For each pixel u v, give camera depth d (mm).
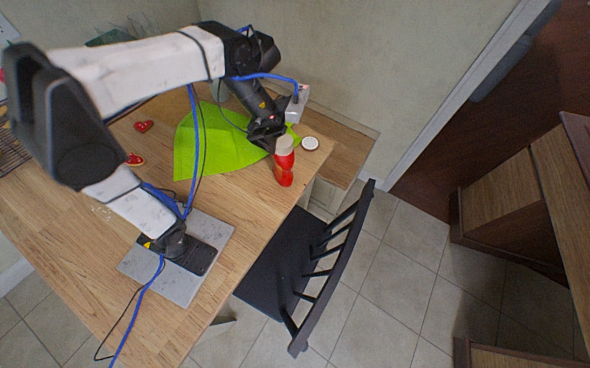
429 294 1219
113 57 243
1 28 751
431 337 1119
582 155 778
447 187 1571
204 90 895
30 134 234
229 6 1159
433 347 1099
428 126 1007
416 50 835
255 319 1132
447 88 869
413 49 838
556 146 885
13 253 1102
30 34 814
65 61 220
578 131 837
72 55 229
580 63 2440
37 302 1136
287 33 1085
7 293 1151
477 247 1292
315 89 1239
